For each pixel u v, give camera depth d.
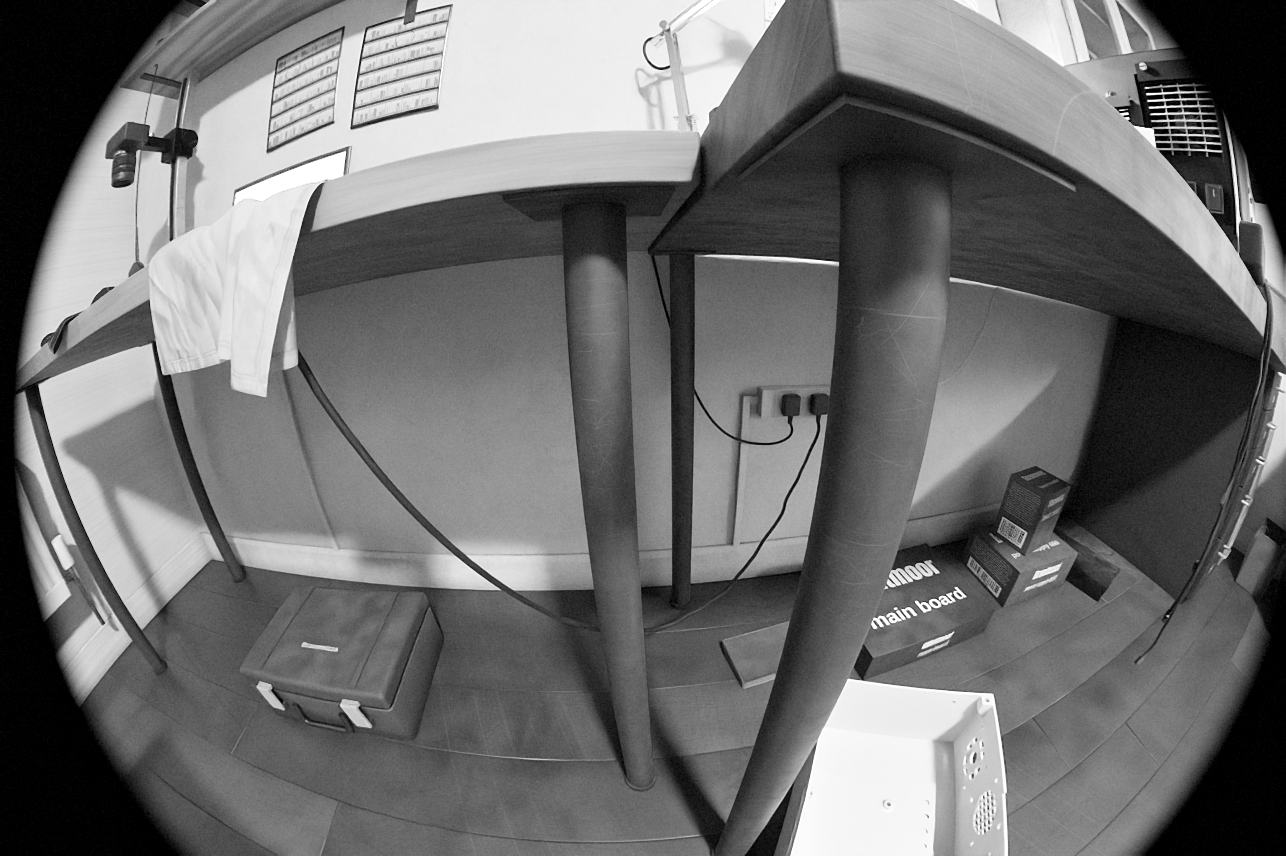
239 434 0.701
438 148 0.567
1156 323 0.497
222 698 0.421
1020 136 0.062
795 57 0.072
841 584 0.150
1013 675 0.541
